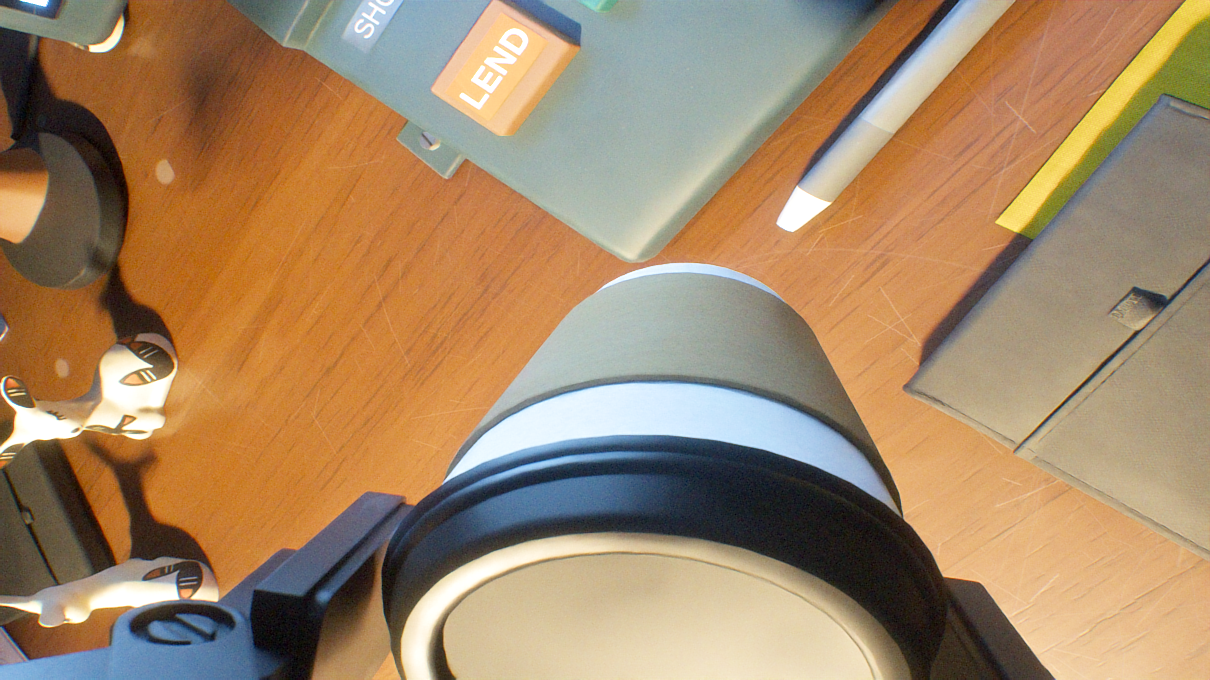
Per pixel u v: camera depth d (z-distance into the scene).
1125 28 0.238
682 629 0.111
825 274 0.286
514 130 0.304
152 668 0.090
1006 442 0.253
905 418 0.279
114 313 0.483
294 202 0.403
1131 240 0.228
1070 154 0.246
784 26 0.264
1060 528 0.260
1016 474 0.265
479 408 0.364
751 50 0.269
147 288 0.466
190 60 0.428
